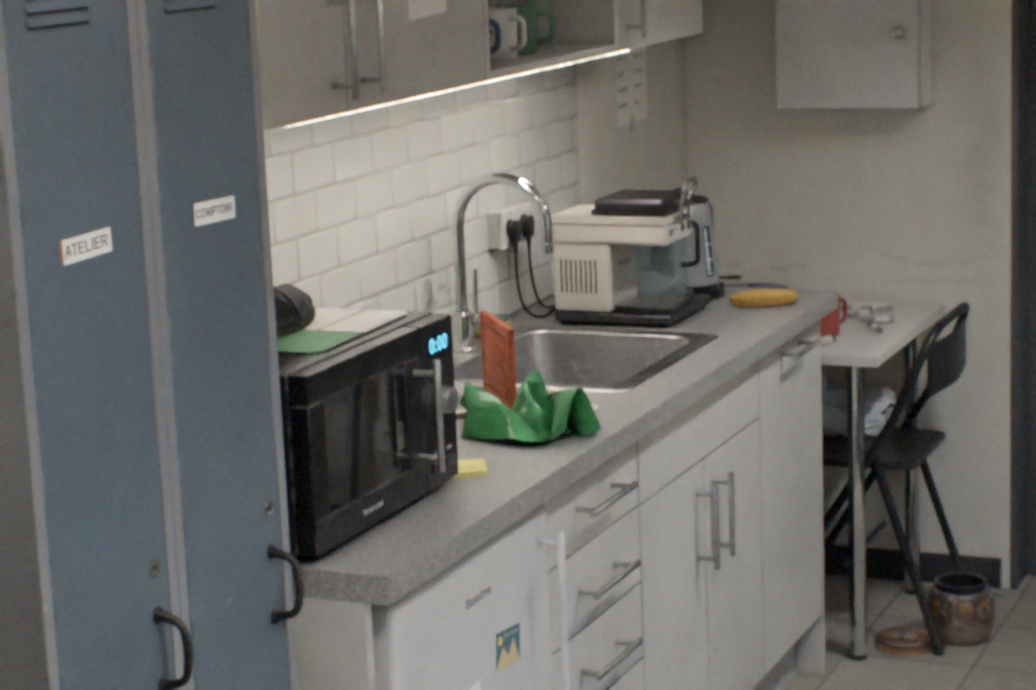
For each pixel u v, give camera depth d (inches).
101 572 103.77
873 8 214.36
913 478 223.37
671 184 227.16
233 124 112.72
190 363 110.01
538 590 140.31
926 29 215.72
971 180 219.85
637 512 157.86
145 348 106.31
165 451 108.29
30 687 100.91
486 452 145.04
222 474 113.21
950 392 224.91
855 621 206.79
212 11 110.45
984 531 226.32
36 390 98.61
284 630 119.71
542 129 195.96
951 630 209.69
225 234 112.48
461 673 130.35
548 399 149.45
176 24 107.55
